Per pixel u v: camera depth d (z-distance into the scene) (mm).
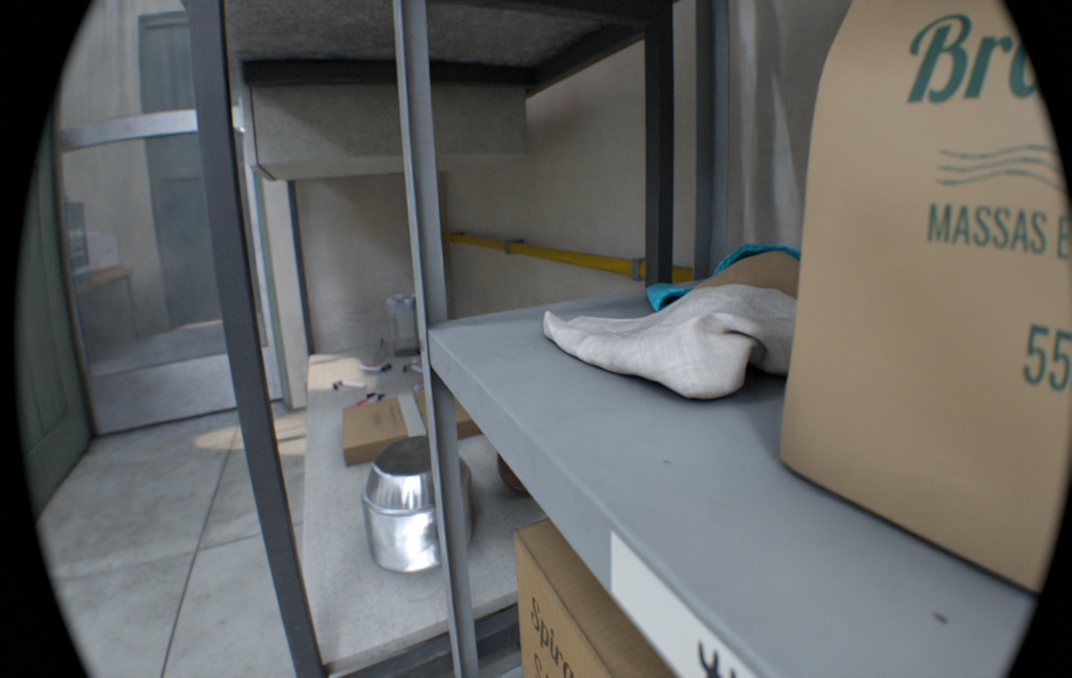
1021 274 109
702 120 588
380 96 827
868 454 155
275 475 476
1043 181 100
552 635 401
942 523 133
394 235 2031
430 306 470
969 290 122
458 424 1121
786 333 261
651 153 640
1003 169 111
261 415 461
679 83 733
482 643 631
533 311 498
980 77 119
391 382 1527
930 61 134
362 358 1793
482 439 1123
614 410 256
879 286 148
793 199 580
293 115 768
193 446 1644
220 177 410
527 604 453
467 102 899
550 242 1215
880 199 143
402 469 732
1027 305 108
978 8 125
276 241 1823
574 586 394
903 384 144
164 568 1030
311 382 1565
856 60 157
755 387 275
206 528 1185
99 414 1706
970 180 119
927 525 137
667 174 640
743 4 601
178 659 794
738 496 177
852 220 152
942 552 136
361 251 1980
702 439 220
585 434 231
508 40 747
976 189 118
